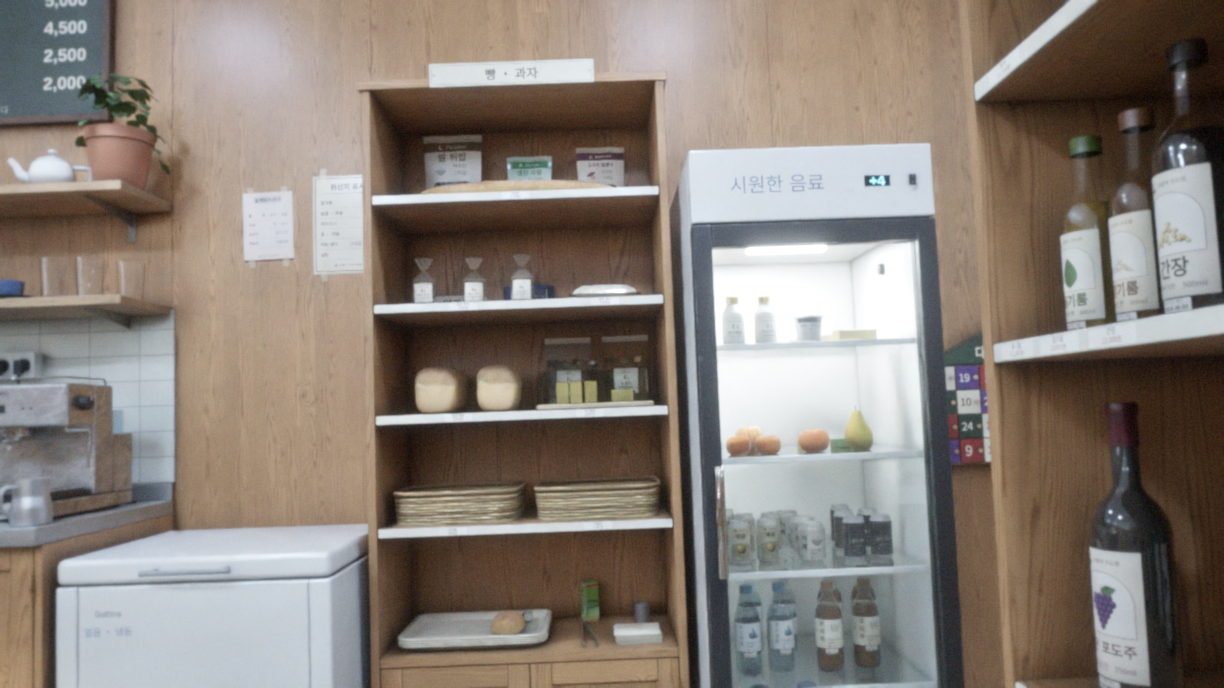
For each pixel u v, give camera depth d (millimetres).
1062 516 957
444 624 2374
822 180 1980
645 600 2501
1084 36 814
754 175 1980
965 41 1006
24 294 2569
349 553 2080
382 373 2255
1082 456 962
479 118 2463
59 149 2602
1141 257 812
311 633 1921
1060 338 824
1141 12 766
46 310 2369
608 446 2532
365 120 2216
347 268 2583
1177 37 823
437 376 2245
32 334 2549
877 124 2629
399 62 2631
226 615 1922
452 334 2553
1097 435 964
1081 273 901
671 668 2123
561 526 2146
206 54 2628
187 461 2538
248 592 1926
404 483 2457
